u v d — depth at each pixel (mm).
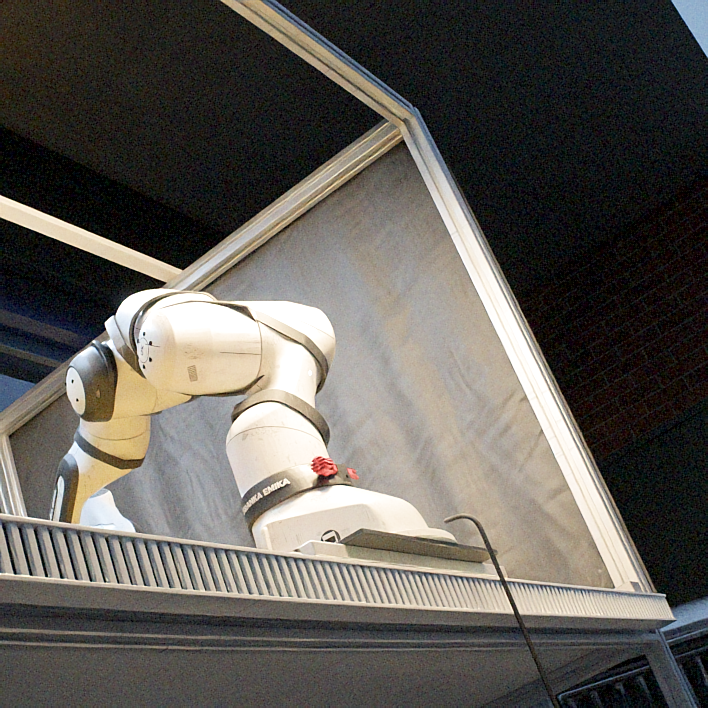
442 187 2098
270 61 3741
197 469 2353
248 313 1359
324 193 2281
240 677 1103
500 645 1260
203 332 1316
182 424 2402
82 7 3253
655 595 1660
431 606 1065
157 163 3982
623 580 1761
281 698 1251
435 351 2100
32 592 675
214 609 824
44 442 2615
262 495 1257
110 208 3848
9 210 2044
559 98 4489
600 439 5460
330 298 2256
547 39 4140
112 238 3752
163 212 4156
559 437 1877
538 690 1796
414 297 2148
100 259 3619
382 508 1193
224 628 857
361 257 2227
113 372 1581
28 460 2637
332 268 2270
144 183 4050
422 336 2123
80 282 3455
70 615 740
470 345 2050
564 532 1872
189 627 824
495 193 4934
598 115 4687
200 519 2313
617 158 5034
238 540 2264
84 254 3555
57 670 886
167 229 4110
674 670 1682
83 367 1593
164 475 2398
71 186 3710
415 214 2181
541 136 4677
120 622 766
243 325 1348
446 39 3951
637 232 5591
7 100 3460
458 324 2073
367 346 2185
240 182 4245
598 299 5626
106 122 3710
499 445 1979
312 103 4001
